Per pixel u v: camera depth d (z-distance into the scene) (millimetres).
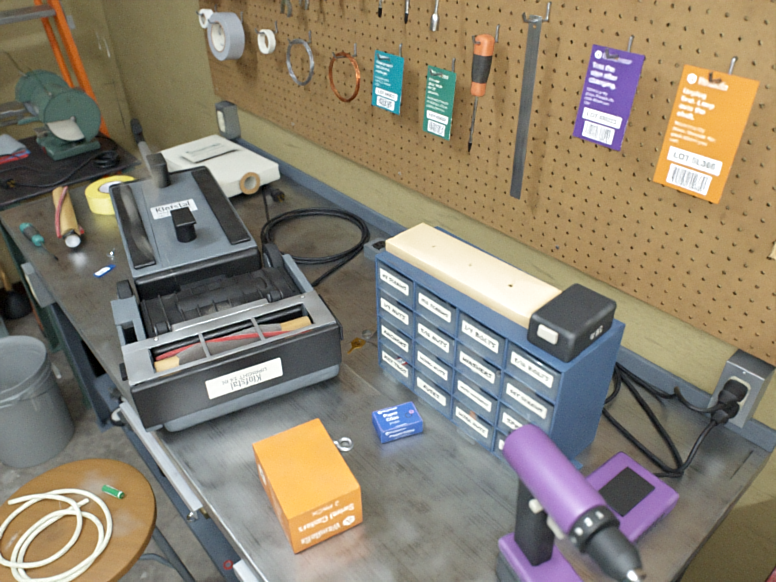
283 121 1755
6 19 2176
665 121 906
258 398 1093
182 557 1814
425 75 1250
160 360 1035
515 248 1286
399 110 1284
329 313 1111
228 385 1043
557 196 1117
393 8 1242
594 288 1168
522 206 1191
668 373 1102
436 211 1435
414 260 1011
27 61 2479
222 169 1790
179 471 1024
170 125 2510
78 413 2294
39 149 2119
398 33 1260
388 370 1163
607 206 1043
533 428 730
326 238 1586
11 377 2168
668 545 872
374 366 1191
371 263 1487
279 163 1896
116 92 2769
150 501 1253
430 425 1067
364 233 1576
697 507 921
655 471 977
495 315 907
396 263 1025
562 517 651
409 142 1372
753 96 768
